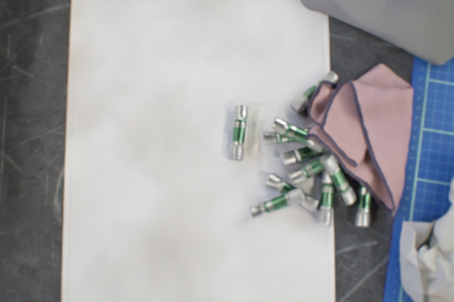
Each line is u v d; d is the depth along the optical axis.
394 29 0.798
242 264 0.783
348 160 0.777
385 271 0.784
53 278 0.782
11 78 0.817
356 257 0.786
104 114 0.809
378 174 0.792
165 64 0.818
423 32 0.801
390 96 0.787
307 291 0.778
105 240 0.787
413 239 0.751
